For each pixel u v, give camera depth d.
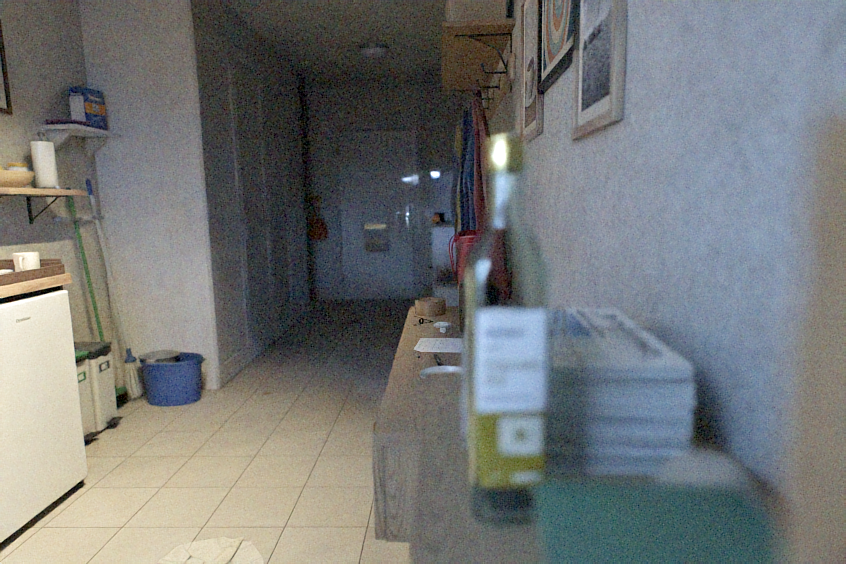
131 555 1.998
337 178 6.989
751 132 0.519
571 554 0.276
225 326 3.921
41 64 3.151
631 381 0.516
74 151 3.416
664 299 0.727
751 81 0.519
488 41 2.283
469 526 0.446
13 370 2.083
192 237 3.657
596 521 0.303
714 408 0.598
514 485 0.439
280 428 3.097
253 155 4.570
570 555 0.275
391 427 0.962
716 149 0.585
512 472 0.437
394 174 6.952
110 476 2.590
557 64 1.268
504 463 0.436
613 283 0.940
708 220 0.604
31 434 2.169
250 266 4.453
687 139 0.653
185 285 3.703
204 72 3.645
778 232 0.480
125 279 3.714
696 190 0.632
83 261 3.336
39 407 2.213
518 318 0.421
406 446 0.961
